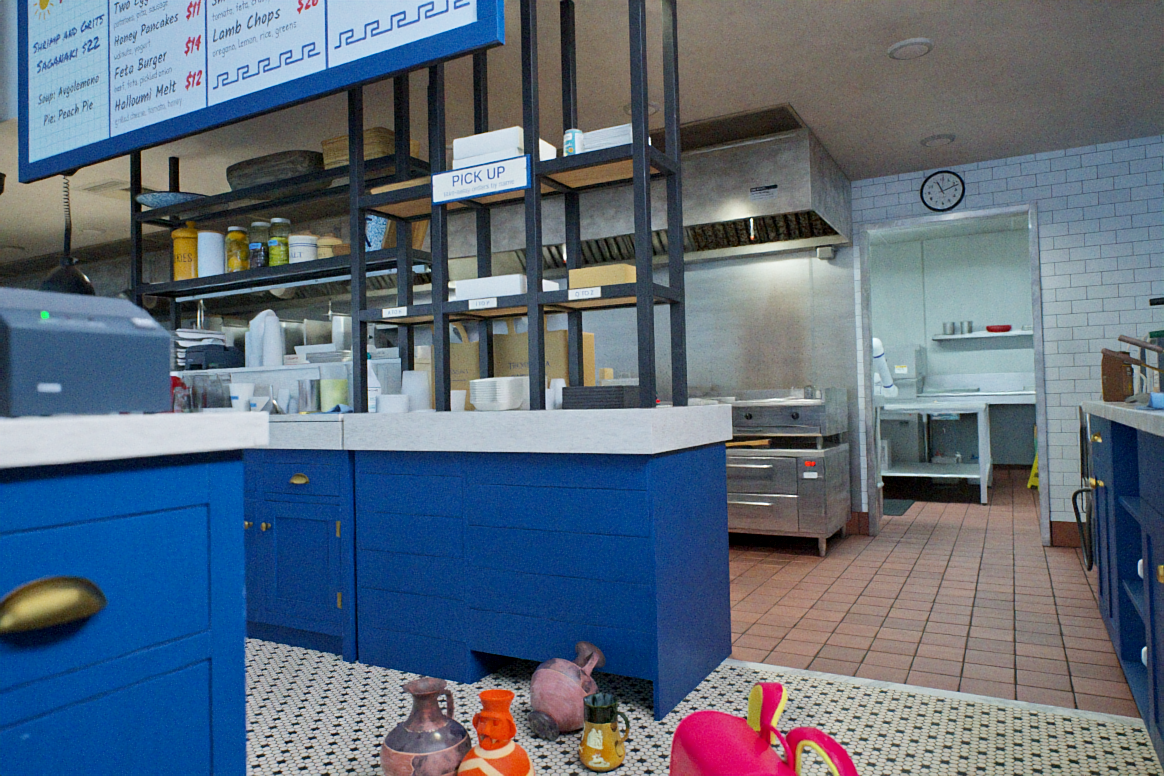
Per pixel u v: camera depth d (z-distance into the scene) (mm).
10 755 687
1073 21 3019
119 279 7155
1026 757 2009
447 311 2665
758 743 1361
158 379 844
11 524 694
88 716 745
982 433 6343
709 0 2789
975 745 2084
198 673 846
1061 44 3220
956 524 5482
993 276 8243
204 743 850
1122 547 2349
